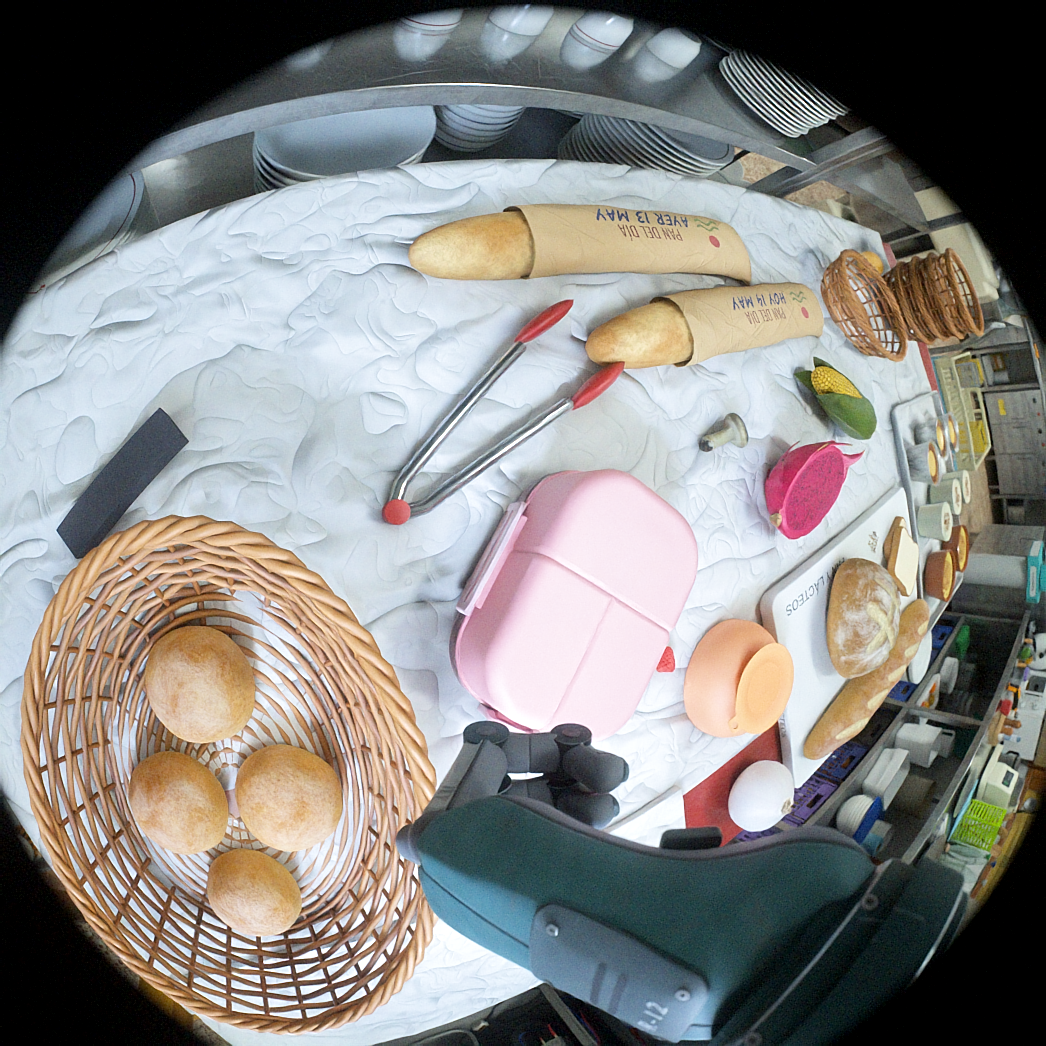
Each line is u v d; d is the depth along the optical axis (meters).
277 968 0.286
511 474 0.388
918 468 0.638
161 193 0.427
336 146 0.431
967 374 1.500
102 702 0.264
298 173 0.363
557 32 0.285
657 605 0.351
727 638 0.458
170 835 0.243
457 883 0.101
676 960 0.068
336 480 0.333
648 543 0.344
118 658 0.263
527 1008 1.298
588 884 0.087
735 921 0.067
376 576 0.348
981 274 1.069
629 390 0.423
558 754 0.164
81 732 0.229
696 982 0.063
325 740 0.334
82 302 0.228
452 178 0.338
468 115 0.490
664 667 0.441
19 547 0.230
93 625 0.222
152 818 0.240
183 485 0.289
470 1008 0.397
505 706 0.312
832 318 0.559
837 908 0.058
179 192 0.441
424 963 0.372
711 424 0.469
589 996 0.080
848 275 0.569
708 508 0.473
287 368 0.313
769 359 0.507
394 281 0.337
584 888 0.087
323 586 0.244
